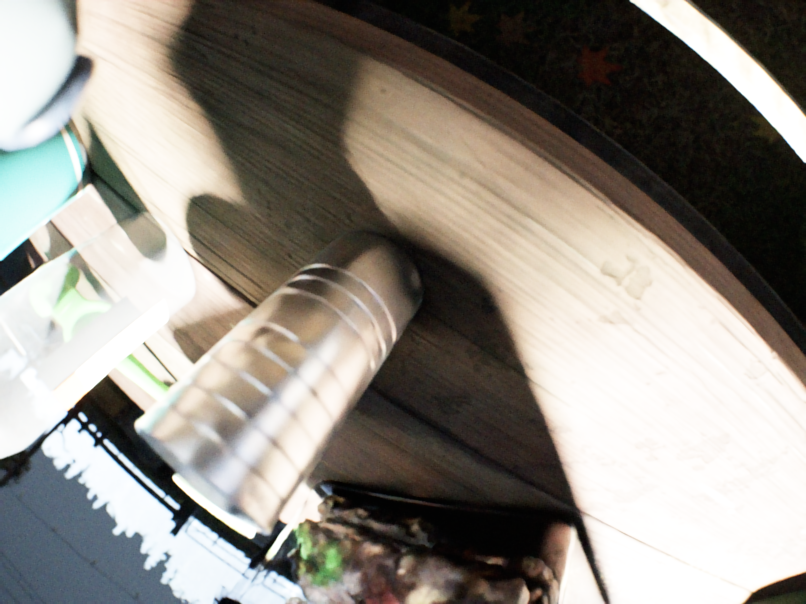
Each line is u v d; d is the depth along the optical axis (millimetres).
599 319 103
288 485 69
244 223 143
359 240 115
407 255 118
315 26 87
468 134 89
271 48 94
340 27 93
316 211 124
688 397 104
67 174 160
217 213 146
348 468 250
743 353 87
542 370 124
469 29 741
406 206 109
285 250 142
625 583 213
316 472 286
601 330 105
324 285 96
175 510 4673
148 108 128
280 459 68
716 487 121
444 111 88
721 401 99
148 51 110
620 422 123
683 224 589
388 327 104
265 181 125
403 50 99
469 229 105
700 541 147
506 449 159
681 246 90
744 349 86
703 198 729
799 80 472
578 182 85
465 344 131
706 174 701
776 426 93
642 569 189
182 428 60
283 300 91
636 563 187
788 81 486
